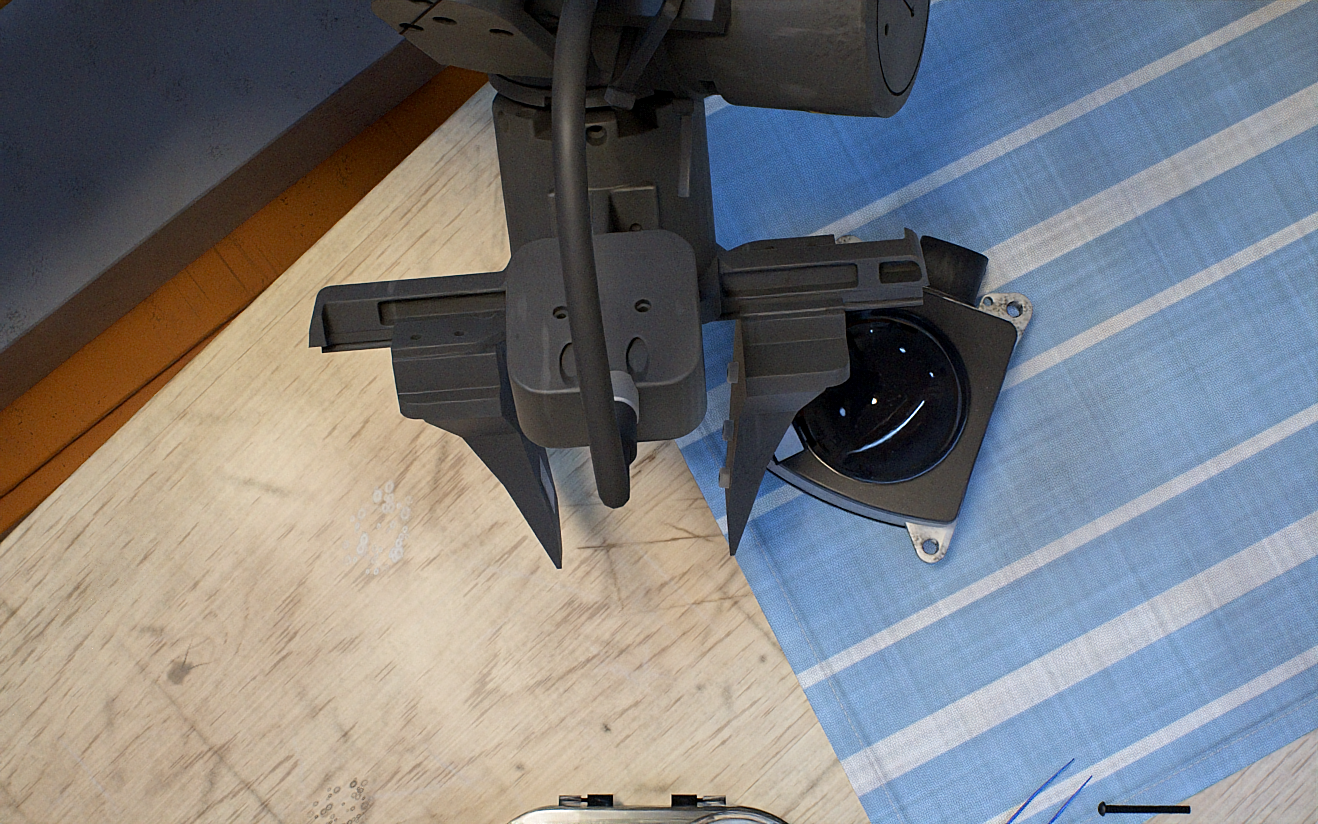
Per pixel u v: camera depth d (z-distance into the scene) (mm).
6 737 829
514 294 594
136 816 825
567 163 505
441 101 1513
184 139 1408
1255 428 832
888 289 677
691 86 613
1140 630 824
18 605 834
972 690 822
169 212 1403
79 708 830
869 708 822
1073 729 820
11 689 831
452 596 833
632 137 627
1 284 1399
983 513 829
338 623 832
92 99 1412
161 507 838
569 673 829
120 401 1493
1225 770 817
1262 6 851
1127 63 849
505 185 652
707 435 834
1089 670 822
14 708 830
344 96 1426
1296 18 850
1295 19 850
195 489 839
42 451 1488
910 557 828
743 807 800
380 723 828
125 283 1445
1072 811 816
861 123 847
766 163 846
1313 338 836
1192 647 823
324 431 841
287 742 827
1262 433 832
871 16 578
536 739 826
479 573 834
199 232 1459
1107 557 827
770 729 825
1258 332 836
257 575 835
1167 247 840
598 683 828
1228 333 836
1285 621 823
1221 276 839
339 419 841
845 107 596
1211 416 833
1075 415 833
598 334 517
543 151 631
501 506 836
